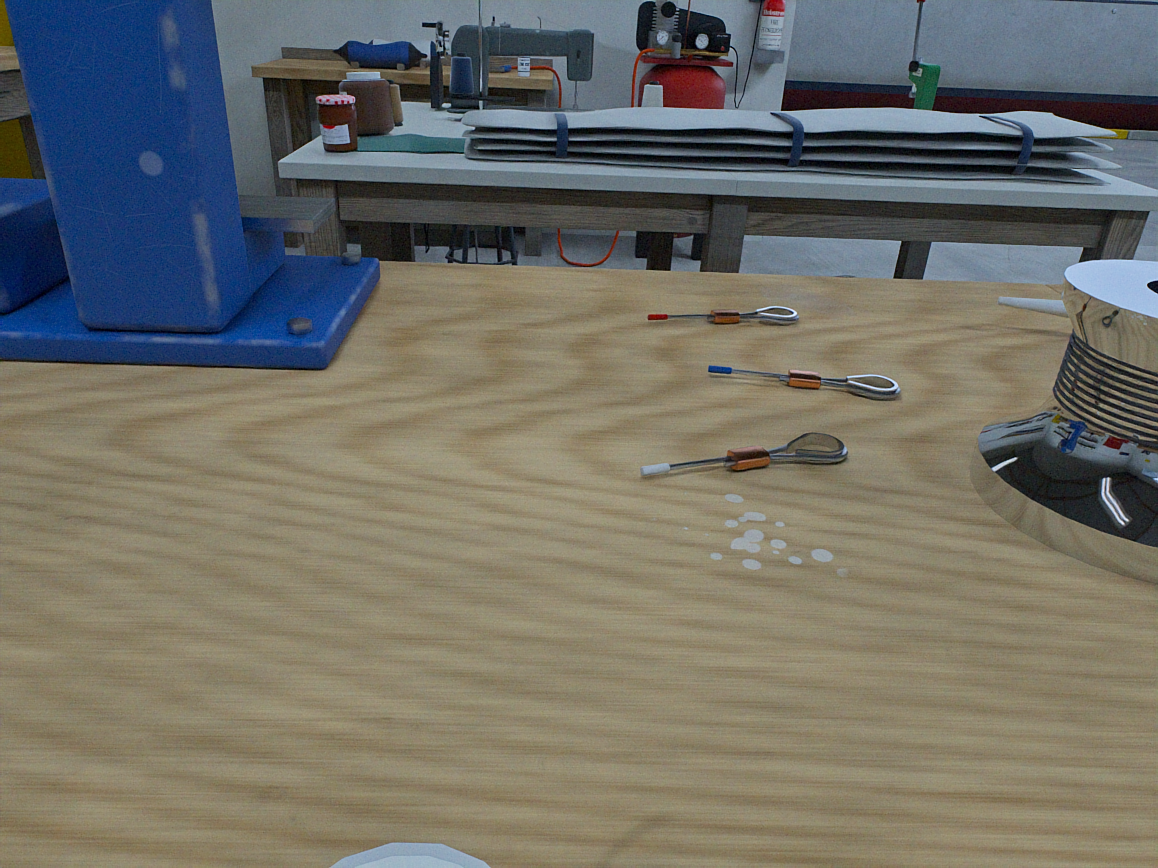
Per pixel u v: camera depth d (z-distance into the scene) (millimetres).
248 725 284
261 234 623
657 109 2103
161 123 480
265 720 286
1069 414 412
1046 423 426
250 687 299
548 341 611
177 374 533
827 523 411
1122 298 378
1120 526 379
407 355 577
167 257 515
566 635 331
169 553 367
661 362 585
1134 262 435
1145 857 254
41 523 383
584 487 431
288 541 378
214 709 289
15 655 308
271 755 273
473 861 199
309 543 378
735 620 343
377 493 418
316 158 1878
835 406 532
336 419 487
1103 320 376
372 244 2536
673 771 274
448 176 1850
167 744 275
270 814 254
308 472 433
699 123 1951
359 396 516
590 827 255
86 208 500
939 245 4639
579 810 260
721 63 3765
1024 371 598
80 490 409
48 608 332
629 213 1947
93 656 310
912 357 613
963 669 323
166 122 479
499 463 449
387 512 403
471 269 762
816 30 8591
